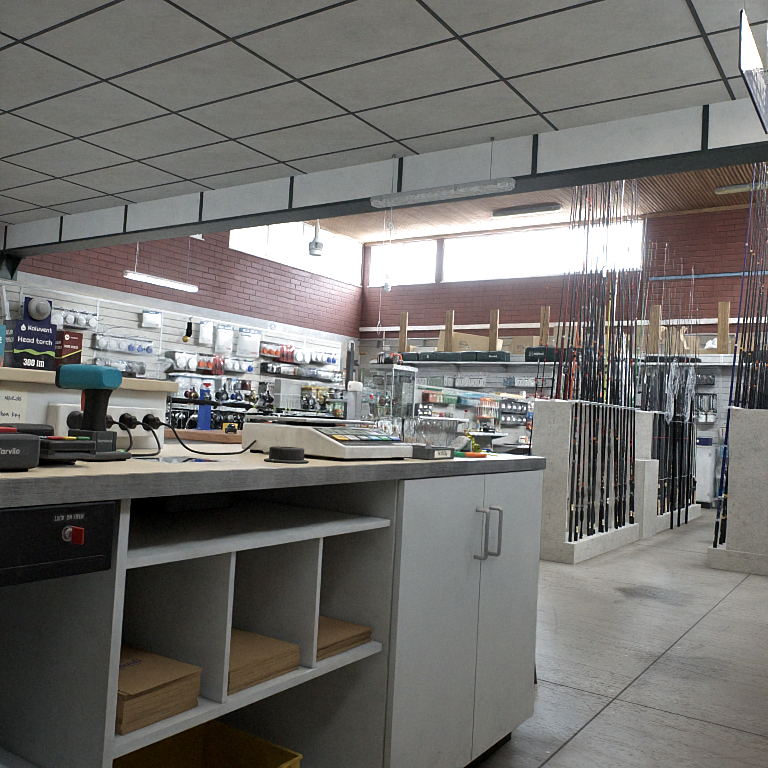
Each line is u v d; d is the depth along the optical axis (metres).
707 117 4.987
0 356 1.552
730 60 4.402
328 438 1.691
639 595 4.704
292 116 5.589
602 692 2.941
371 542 1.794
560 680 3.054
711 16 3.949
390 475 1.703
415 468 1.792
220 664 1.352
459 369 13.096
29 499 0.990
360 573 1.805
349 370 5.412
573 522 6.259
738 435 5.789
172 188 7.612
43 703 1.207
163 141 6.267
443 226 14.922
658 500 7.810
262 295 14.003
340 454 1.666
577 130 5.492
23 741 1.229
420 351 13.878
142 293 11.769
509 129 5.614
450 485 1.944
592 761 2.328
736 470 5.779
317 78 4.931
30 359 1.597
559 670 3.178
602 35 4.199
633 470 7.058
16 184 7.770
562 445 5.777
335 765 1.806
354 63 4.693
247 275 13.670
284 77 4.943
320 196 6.798
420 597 1.829
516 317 14.548
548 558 5.762
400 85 4.969
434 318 15.562
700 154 5.000
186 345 10.168
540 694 2.883
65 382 1.348
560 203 12.949
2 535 0.961
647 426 7.732
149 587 1.470
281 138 6.052
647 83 4.750
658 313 11.414
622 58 4.447
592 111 5.215
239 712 1.986
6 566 0.966
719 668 3.322
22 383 1.506
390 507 1.771
